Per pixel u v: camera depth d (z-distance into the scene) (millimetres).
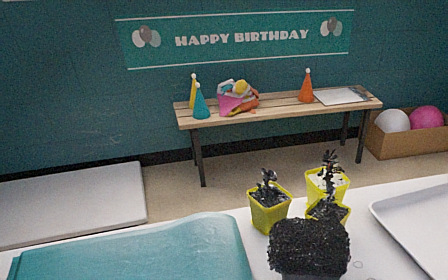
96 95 1897
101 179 2038
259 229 771
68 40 1686
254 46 1977
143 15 1713
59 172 2121
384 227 789
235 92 1899
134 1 1663
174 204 2025
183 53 1889
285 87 2203
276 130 2395
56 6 1581
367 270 712
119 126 2051
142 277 652
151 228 733
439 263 729
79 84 1833
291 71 2144
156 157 2257
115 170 2105
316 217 699
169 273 658
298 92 2163
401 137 2342
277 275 694
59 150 2034
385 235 785
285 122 2374
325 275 574
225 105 1933
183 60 1914
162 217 1945
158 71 1913
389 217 823
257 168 2306
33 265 657
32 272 645
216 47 1920
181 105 1982
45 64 1723
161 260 677
